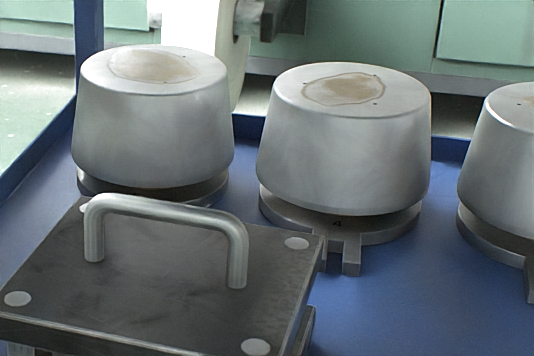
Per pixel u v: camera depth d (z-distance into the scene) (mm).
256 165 826
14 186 864
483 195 753
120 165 802
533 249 752
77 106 833
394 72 820
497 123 736
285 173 778
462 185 782
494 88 2023
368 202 758
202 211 564
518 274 743
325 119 743
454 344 664
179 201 821
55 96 2305
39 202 844
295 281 582
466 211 806
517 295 717
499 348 660
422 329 679
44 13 2214
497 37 1958
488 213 750
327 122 743
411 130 751
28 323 548
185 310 555
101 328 539
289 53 2113
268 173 796
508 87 790
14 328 553
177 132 789
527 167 719
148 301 563
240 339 530
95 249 597
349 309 701
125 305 559
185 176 804
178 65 832
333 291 722
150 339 530
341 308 702
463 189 780
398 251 773
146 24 2157
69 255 608
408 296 716
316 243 621
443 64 2030
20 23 2263
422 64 2043
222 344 526
